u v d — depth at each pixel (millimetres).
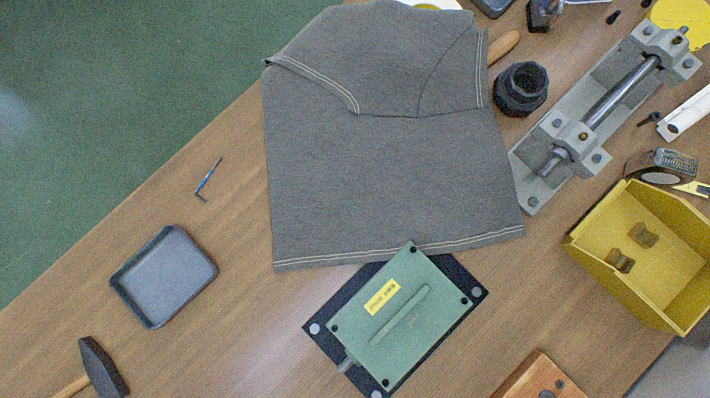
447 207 606
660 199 562
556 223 604
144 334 592
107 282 605
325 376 577
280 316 591
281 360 582
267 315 592
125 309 598
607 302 584
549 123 506
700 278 567
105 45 1567
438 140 623
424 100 610
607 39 648
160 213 620
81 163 1494
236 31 1564
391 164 618
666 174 560
